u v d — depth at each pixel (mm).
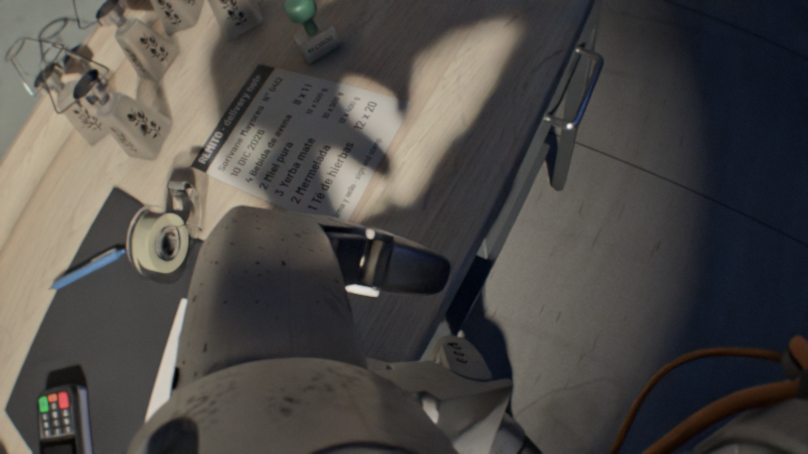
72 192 522
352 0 526
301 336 82
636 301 1160
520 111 413
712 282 1120
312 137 453
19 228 530
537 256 1277
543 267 1261
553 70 422
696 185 1235
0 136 486
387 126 438
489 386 122
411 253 187
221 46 552
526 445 500
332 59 492
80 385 404
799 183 1143
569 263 1247
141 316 417
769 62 1321
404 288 187
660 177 1273
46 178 552
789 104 1244
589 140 1375
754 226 1141
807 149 1172
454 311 1093
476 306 1263
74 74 542
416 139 426
